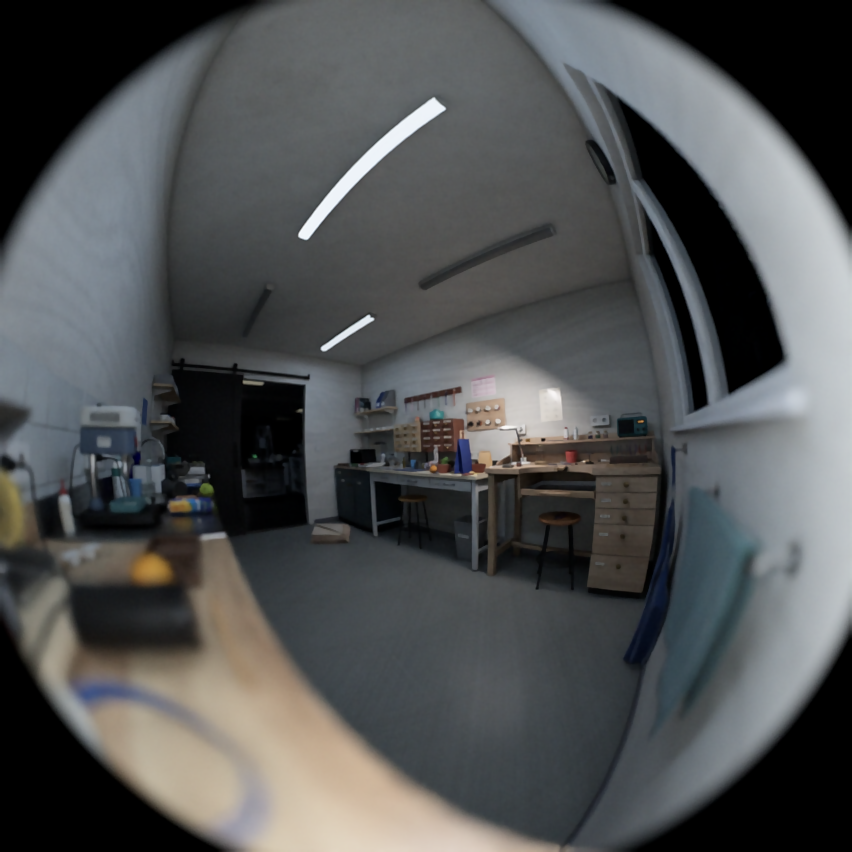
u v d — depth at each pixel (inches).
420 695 31.89
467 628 52.65
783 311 3.28
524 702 27.60
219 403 106.67
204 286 61.31
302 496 227.61
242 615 9.44
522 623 51.87
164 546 14.04
